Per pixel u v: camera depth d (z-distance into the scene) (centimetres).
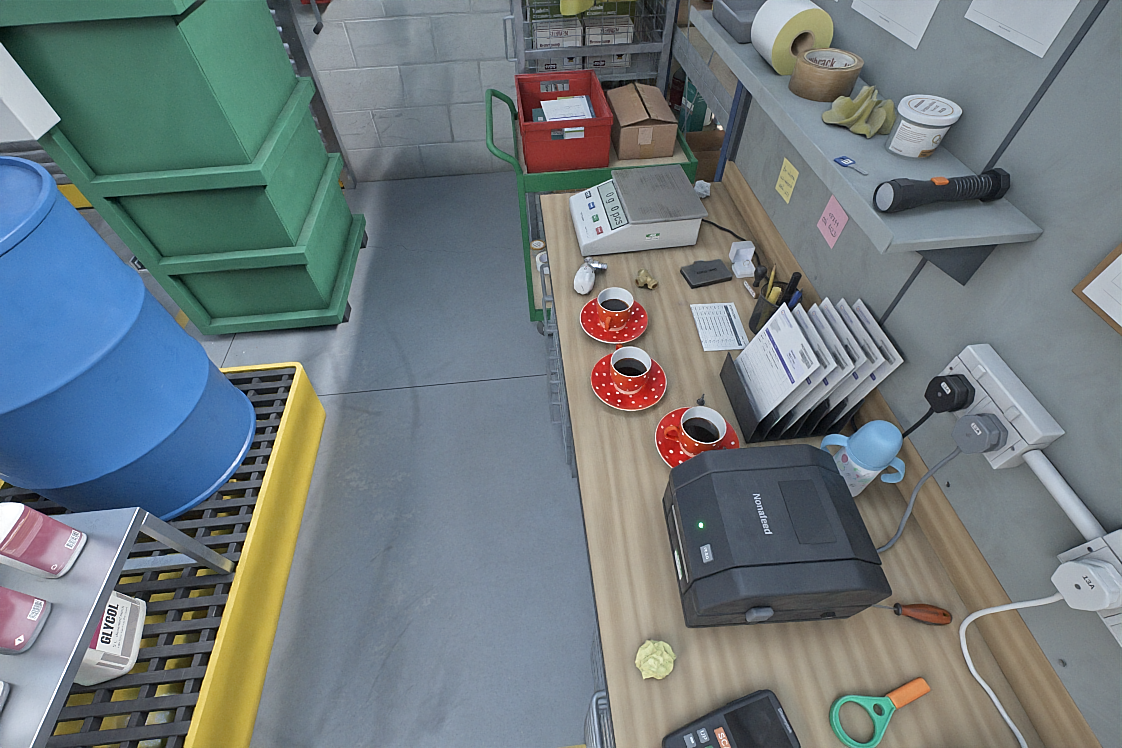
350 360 228.0
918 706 67.1
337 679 148.3
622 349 99.0
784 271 118.7
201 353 150.7
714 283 121.4
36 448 114.4
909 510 77.7
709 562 65.7
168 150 169.7
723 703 67.9
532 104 189.6
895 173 66.6
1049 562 61.2
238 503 152.7
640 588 77.6
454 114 297.7
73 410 113.8
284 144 193.0
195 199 184.3
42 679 88.9
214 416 149.3
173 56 148.6
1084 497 56.5
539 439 199.4
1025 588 64.7
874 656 71.0
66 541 100.2
